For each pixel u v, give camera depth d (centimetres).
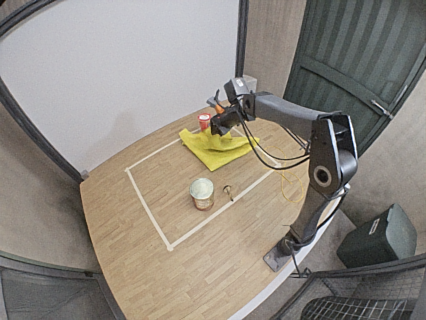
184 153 72.5
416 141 45.8
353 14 34.7
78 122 47.8
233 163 69.3
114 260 46.6
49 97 31.2
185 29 47.4
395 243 53.7
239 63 76.8
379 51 39.3
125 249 49.2
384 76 47.0
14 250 28.7
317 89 95.5
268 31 86.8
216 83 83.8
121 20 29.7
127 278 43.7
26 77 18.8
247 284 44.3
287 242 41.1
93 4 18.1
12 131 45.1
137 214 56.6
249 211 57.6
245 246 51.0
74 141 51.5
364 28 36.6
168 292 42.5
